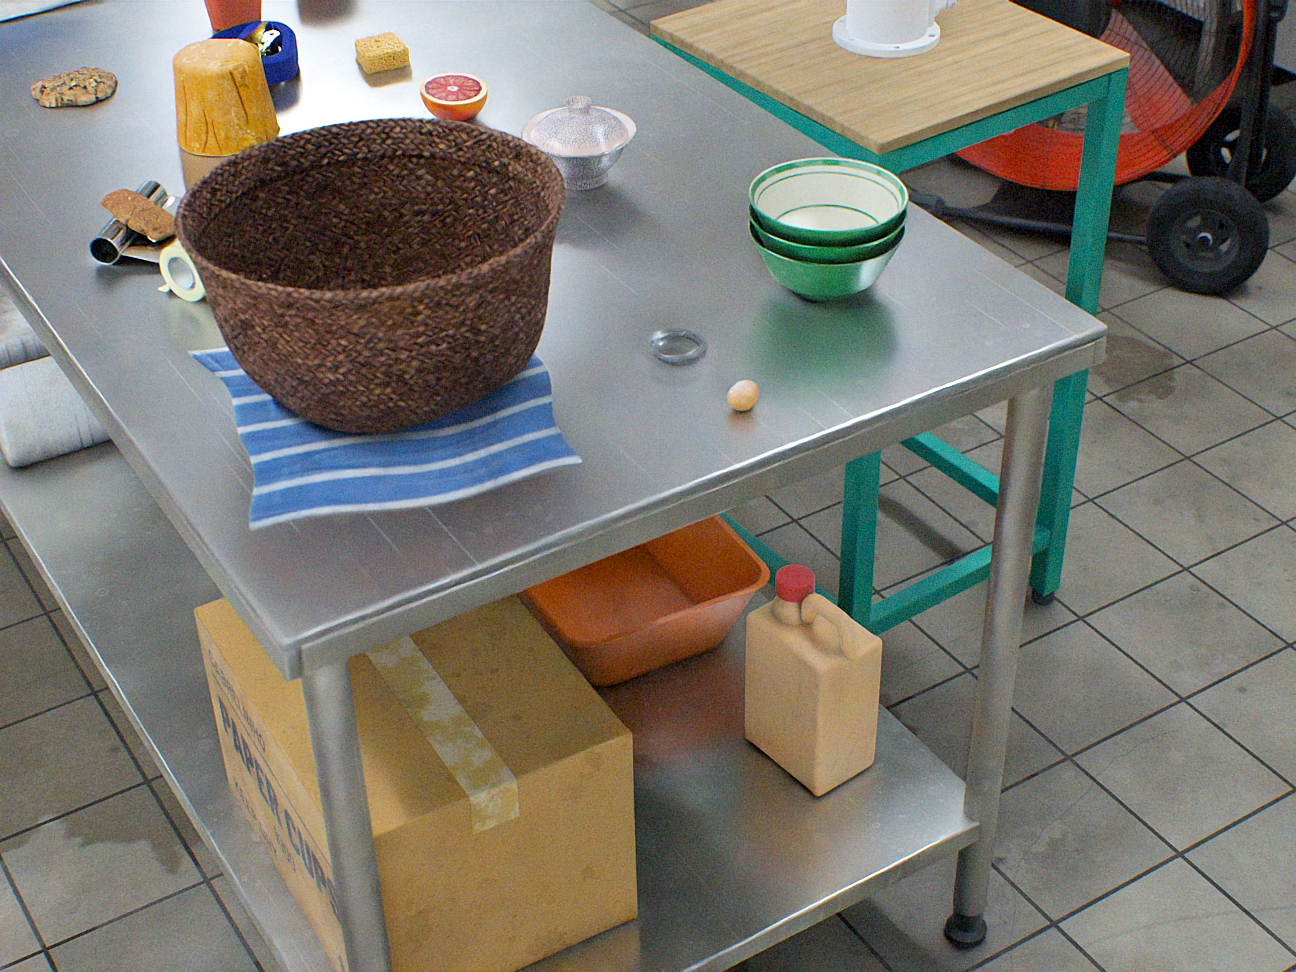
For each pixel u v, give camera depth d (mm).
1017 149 3600
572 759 1836
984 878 2173
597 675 2271
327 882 1849
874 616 2499
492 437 1616
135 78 2209
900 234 1771
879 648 2077
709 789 2162
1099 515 2887
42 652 2675
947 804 2137
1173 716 2536
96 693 2606
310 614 1437
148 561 2507
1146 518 2880
